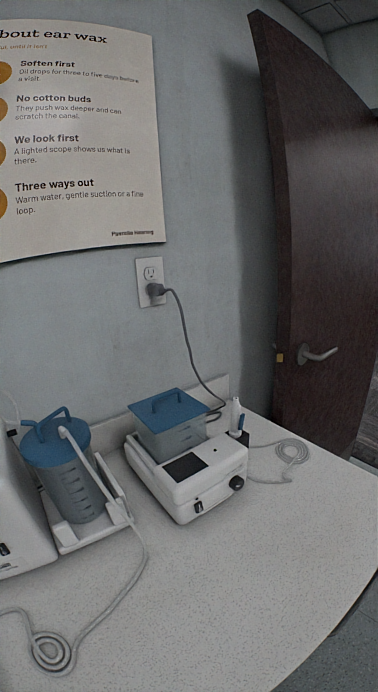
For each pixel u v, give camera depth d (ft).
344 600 0.834
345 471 1.671
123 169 1.569
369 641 1.648
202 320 2.396
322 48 2.327
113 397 2.078
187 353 2.397
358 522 1.253
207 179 2.013
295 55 1.353
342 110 1.934
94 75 1.164
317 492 1.550
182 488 1.305
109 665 0.645
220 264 2.345
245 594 0.991
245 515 1.473
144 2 0.986
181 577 1.116
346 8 1.284
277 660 0.636
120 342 1.993
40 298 1.565
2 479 0.903
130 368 2.102
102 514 1.434
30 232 1.371
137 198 1.699
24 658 0.582
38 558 1.056
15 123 1.050
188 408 1.676
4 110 0.967
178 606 0.958
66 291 1.655
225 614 0.901
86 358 1.866
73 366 1.822
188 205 1.990
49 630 0.765
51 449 1.171
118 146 1.487
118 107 1.367
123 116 1.415
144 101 1.443
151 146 1.615
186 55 1.454
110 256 1.763
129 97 1.373
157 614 0.918
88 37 0.973
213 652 0.719
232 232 2.325
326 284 2.328
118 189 1.601
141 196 1.710
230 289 2.494
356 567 0.986
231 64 1.705
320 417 3.059
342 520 1.299
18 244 1.351
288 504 1.503
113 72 1.220
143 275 1.932
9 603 0.852
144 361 2.160
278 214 1.866
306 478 1.686
